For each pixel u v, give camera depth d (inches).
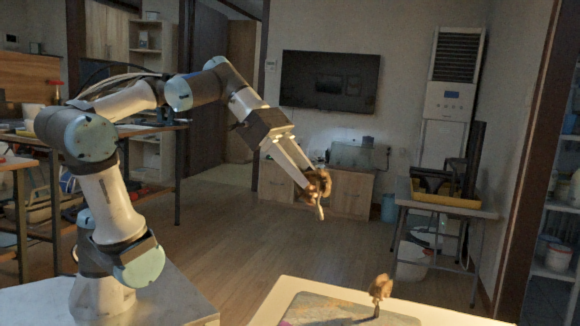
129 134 87.23
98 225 25.04
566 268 76.82
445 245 109.83
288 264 96.48
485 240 90.80
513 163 77.70
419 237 113.76
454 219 108.14
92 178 23.35
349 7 138.78
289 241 111.28
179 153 111.41
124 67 245.74
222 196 150.44
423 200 80.61
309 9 142.91
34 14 178.88
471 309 82.35
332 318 33.20
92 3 199.57
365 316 33.92
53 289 32.83
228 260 95.84
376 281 34.04
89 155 22.11
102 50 210.22
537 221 71.17
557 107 67.28
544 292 93.06
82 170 22.79
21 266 67.45
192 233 111.00
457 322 34.40
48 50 180.06
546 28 69.66
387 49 137.48
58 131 22.32
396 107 139.90
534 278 100.33
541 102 68.04
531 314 82.50
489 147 98.99
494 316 77.36
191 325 29.98
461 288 91.40
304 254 103.24
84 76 215.59
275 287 37.85
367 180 130.74
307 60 143.14
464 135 122.30
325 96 143.46
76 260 33.28
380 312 34.76
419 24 133.15
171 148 166.49
